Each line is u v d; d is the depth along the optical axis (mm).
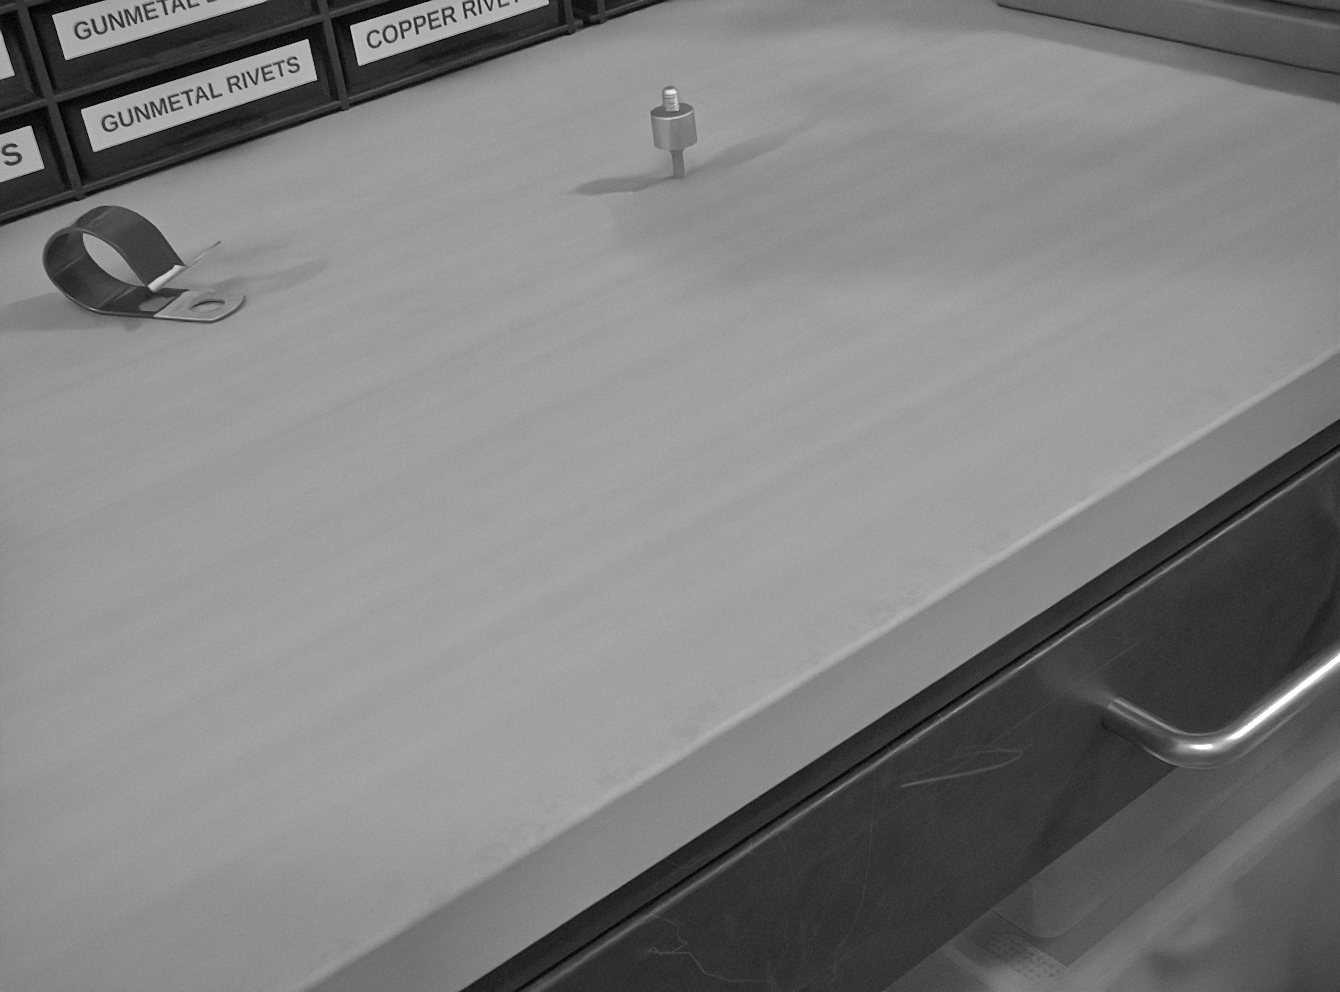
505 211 621
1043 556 417
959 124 646
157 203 667
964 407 467
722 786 371
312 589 426
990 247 551
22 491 484
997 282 529
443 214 625
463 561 429
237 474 479
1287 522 510
